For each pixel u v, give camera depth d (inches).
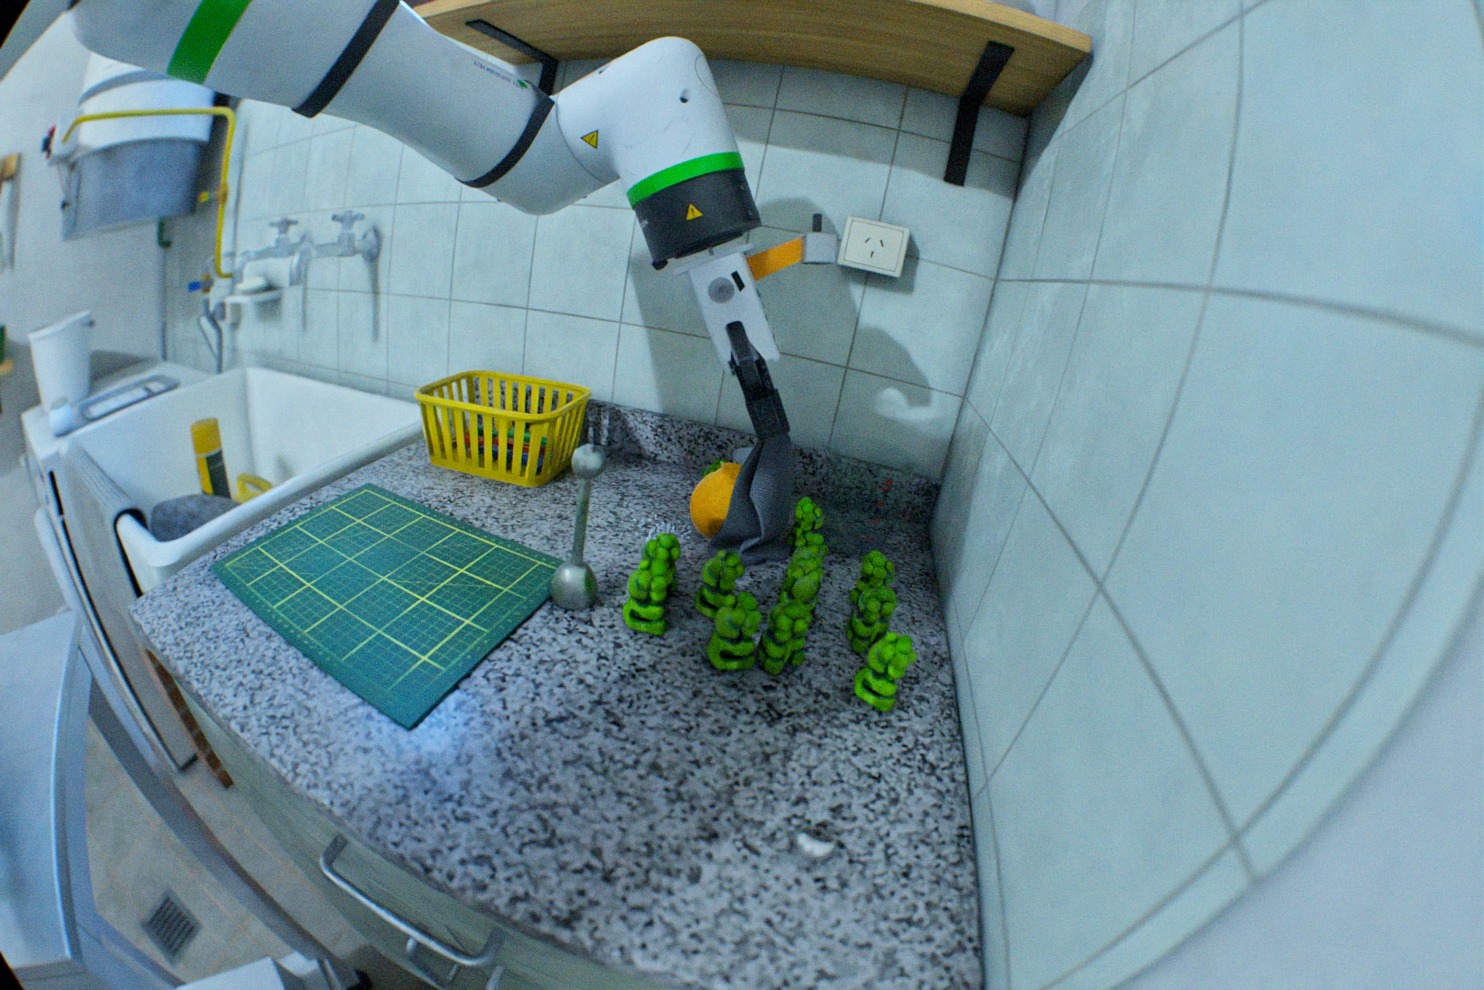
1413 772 2.15
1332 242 3.99
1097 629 9.11
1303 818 3.19
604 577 18.08
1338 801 2.92
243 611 11.16
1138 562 8.27
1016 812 9.77
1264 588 5.01
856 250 22.43
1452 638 2.11
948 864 10.29
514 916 7.42
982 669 14.67
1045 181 17.16
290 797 10.23
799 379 26.43
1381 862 2.05
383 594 14.05
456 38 16.56
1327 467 4.21
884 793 12.08
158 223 25.78
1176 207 8.08
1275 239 5.19
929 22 13.46
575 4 14.54
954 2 12.04
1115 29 10.33
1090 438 11.25
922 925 8.80
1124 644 8.04
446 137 11.94
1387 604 2.99
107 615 18.94
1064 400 13.20
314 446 31.10
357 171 24.67
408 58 9.01
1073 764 8.38
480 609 14.83
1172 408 7.99
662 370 27.28
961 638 17.45
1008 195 21.44
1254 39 4.58
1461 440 2.20
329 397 29.61
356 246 24.98
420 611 13.95
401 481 20.63
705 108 14.17
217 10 3.42
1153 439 8.52
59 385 16.01
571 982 10.70
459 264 26.47
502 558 17.44
